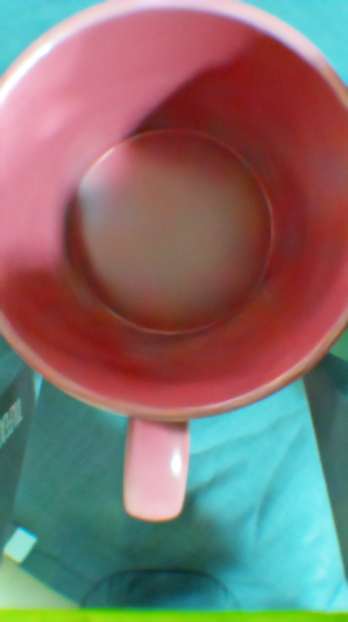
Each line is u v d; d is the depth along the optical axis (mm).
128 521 198
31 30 186
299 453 202
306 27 187
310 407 123
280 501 203
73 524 200
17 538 201
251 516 199
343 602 199
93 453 198
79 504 197
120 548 204
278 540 199
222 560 199
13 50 187
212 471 201
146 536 200
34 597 209
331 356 121
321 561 201
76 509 198
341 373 111
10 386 105
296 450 202
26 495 198
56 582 208
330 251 121
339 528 101
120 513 197
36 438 195
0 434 99
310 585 198
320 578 199
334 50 187
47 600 209
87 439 199
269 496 203
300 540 201
